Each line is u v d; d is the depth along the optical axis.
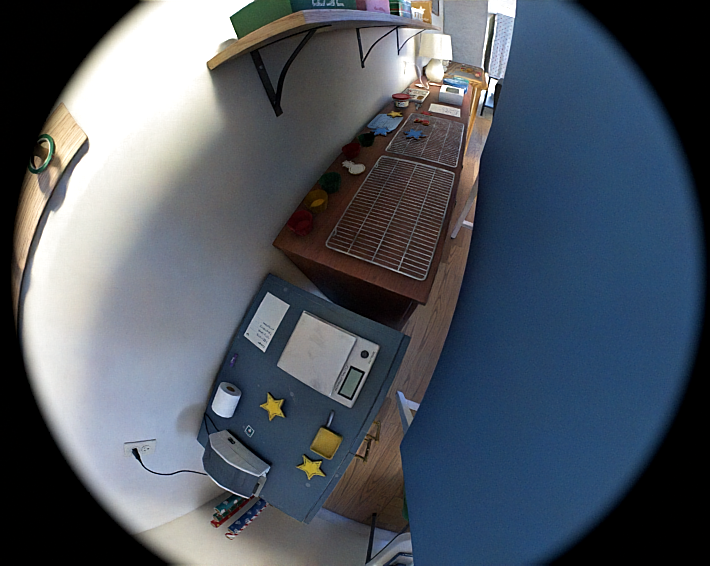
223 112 0.252
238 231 0.428
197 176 0.274
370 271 0.459
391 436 0.943
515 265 0.248
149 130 0.144
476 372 0.249
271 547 0.263
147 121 0.131
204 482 0.380
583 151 0.095
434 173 0.544
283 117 0.392
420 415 0.396
